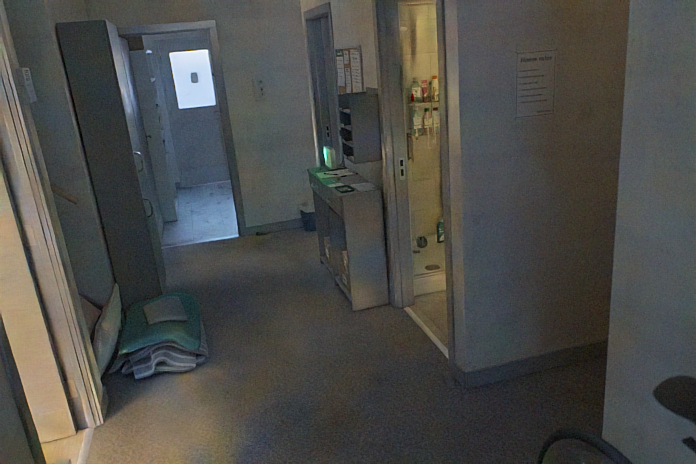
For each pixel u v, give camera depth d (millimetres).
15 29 3284
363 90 3803
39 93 3409
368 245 3792
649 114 1470
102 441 2789
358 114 3527
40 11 3293
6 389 1812
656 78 1429
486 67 2486
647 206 1529
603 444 1472
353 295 3867
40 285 2645
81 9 4560
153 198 5714
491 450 2493
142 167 3822
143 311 3606
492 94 2530
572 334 3049
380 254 3836
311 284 4422
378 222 3765
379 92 3467
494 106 2549
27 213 2543
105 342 3204
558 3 2494
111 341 3272
